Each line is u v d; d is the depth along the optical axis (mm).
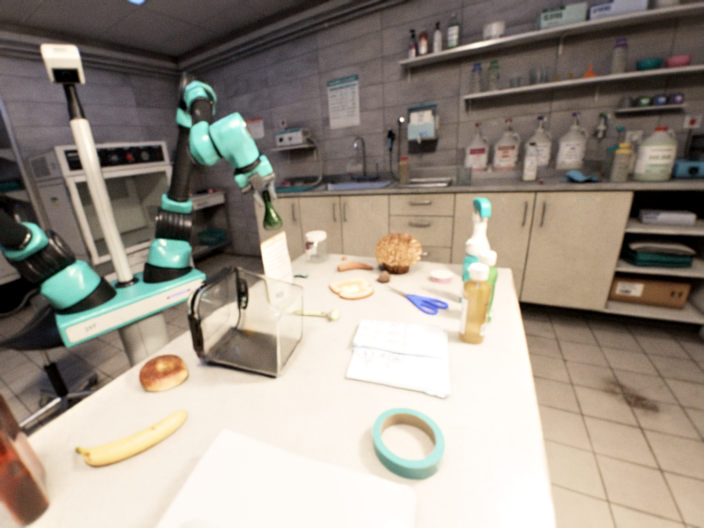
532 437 398
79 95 2703
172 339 2221
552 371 1499
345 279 984
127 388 590
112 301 956
